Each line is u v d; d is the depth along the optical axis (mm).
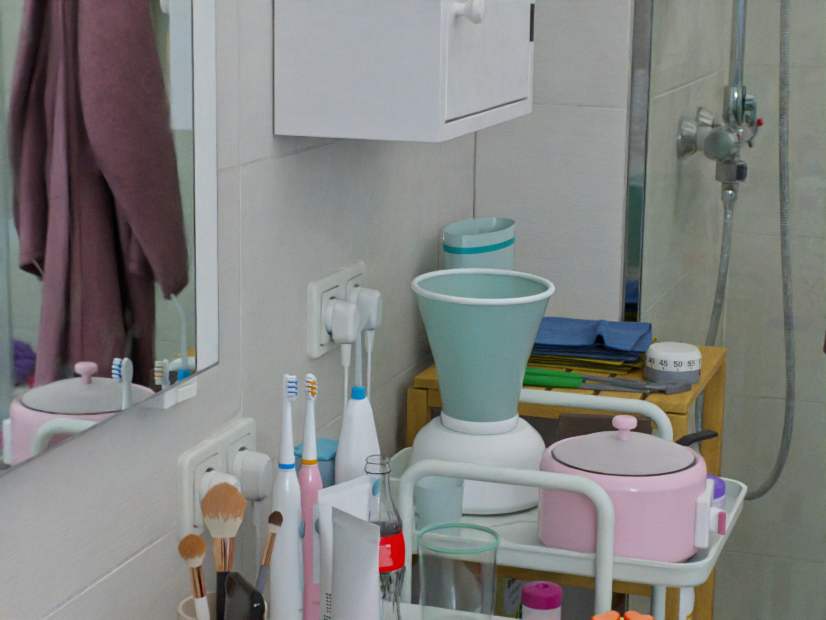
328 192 1813
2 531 1256
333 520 1406
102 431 1387
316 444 1632
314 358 1796
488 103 1751
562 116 2259
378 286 1985
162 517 1502
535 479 1651
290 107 1650
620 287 2284
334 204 1833
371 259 1955
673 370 2031
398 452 1981
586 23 2226
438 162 2160
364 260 1934
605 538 1640
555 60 2248
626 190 2271
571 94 2250
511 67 1822
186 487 1523
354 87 1626
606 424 1869
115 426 1407
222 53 1543
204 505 1423
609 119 2240
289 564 1485
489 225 2193
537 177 2285
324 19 1622
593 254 2281
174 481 1519
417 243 2107
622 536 1657
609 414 1993
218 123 1546
